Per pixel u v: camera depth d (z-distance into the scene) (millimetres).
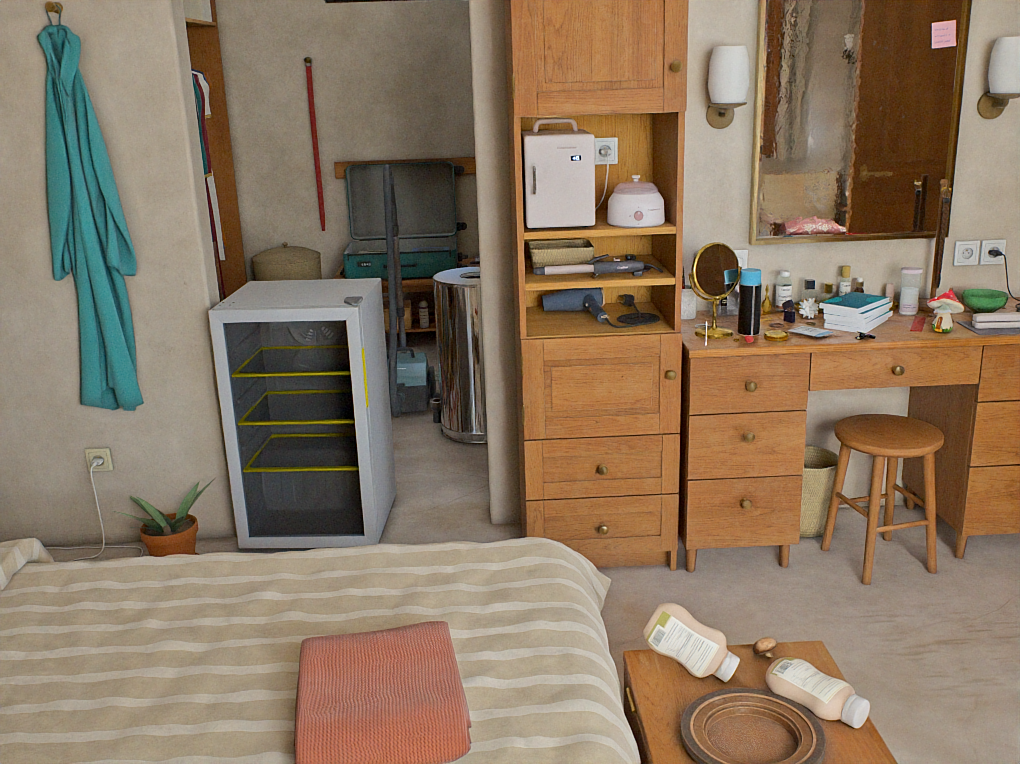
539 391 2958
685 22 2664
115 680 1784
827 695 1725
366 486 3307
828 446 3514
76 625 1969
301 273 5759
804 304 3177
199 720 1664
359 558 2192
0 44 2998
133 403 3280
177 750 1594
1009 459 3054
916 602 2952
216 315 3147
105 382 3270
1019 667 2626
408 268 5575
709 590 3058
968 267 3341
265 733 1631
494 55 3071
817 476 3280
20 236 3171
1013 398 2994
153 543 3173
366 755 1505
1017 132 3213
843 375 2948
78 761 1573
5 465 3399
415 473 4016
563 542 3110
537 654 1814
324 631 1918
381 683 1643
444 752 1517
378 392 3456
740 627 2853
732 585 3082
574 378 2953
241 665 1822
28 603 2052
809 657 1926
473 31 3048
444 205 6037
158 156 3116
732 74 2964
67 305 3244
